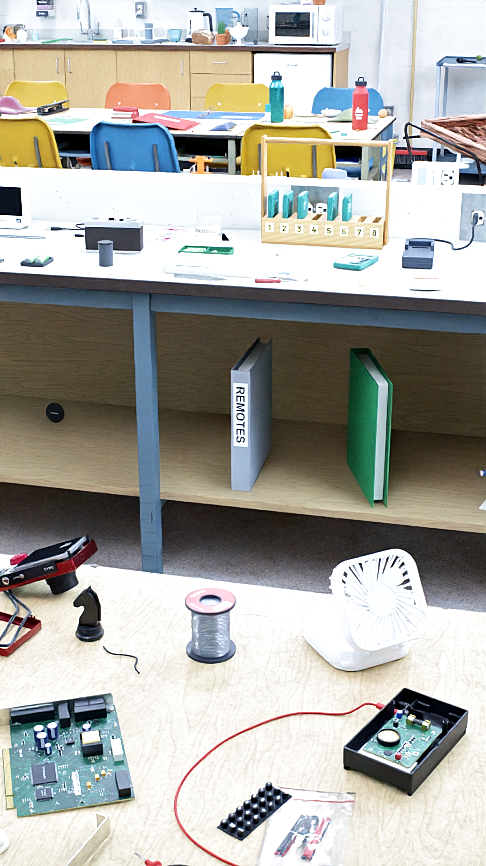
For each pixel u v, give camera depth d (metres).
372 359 2.738
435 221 2.840
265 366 2.805
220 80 8.229
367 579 1.133
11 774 0.997
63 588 1.279
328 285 2.441
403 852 0.912
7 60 8.554
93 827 0.939
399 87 8.517
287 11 7.997
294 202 2.908
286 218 2.791
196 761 1.020
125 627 1.229
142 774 1.003
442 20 8.278
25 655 1.178
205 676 1.144
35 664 1.163
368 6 8.367
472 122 4.988
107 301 2.570
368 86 8.569
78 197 3.043
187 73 8.268
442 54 8.361
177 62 8.257
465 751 1.032
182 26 8.741
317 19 7.968
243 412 2.662
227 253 2.659
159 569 2.787
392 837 0.928
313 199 2.894
